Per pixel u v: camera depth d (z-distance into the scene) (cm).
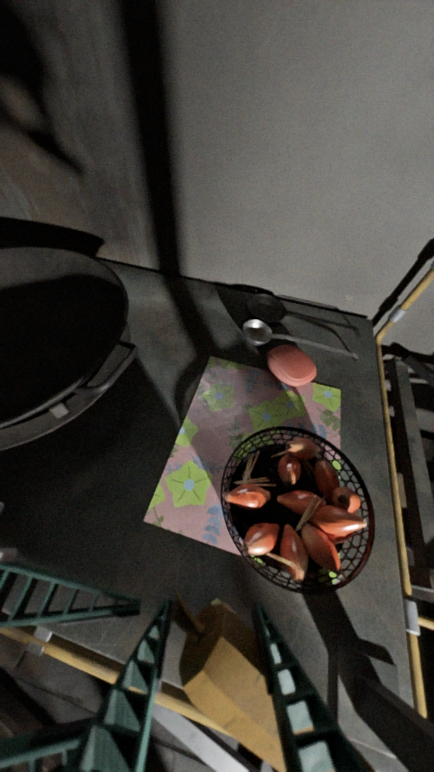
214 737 59.0
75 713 67.6
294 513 41.4
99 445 46.6
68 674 71.4
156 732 66.4
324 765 7.2
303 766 7.0
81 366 60.8
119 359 57.7
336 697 30.3
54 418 48.6
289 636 33.2
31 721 38.4
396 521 45.3
